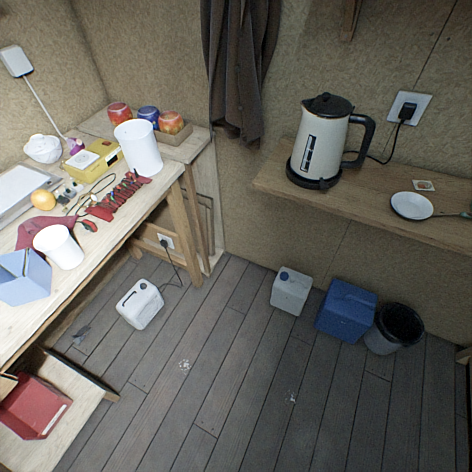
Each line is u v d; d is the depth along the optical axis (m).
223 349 1.485
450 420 1.268
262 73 0.878
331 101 0.707
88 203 0.902
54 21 1.004
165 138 1.070
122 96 1.252
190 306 1.642
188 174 1.093
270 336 1.520
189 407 1.324
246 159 1.190
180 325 1.573
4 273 0.690
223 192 1.424
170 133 1.065
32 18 0.945
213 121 0.937
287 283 1.444
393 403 1.311
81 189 0.940
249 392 1.356
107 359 1.471
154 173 0.979
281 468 1.179
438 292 1.246
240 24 0.675
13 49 0.901
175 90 1.096
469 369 1.392
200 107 1.101
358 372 1.396
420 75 0.718
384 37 0.696
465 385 1.350
